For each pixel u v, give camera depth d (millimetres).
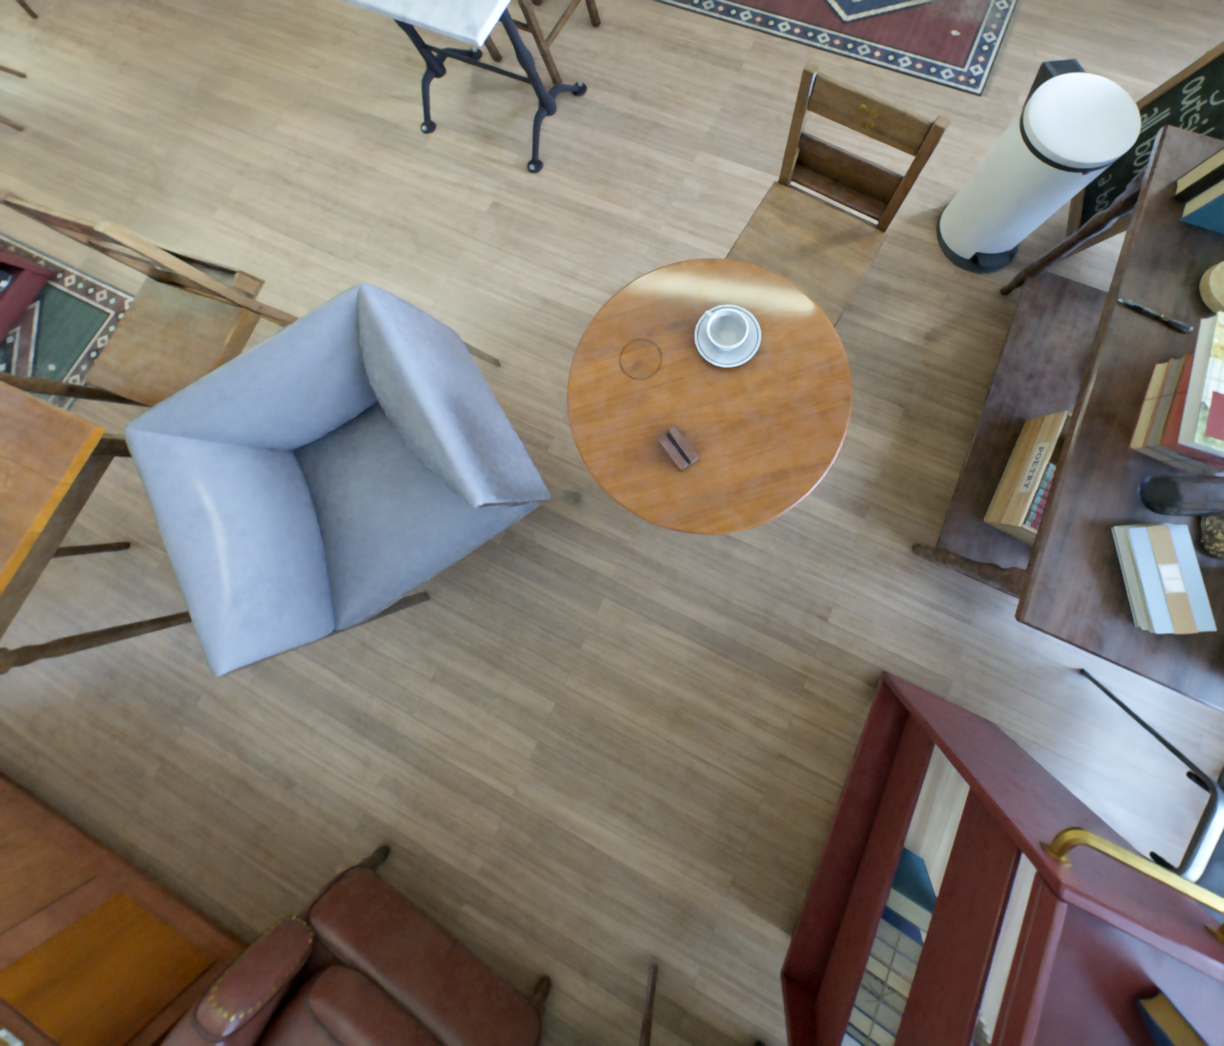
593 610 1668
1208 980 672
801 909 1444
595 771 1558
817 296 1390
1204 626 845
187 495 1115
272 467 1258
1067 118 1309
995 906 820
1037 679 1541
